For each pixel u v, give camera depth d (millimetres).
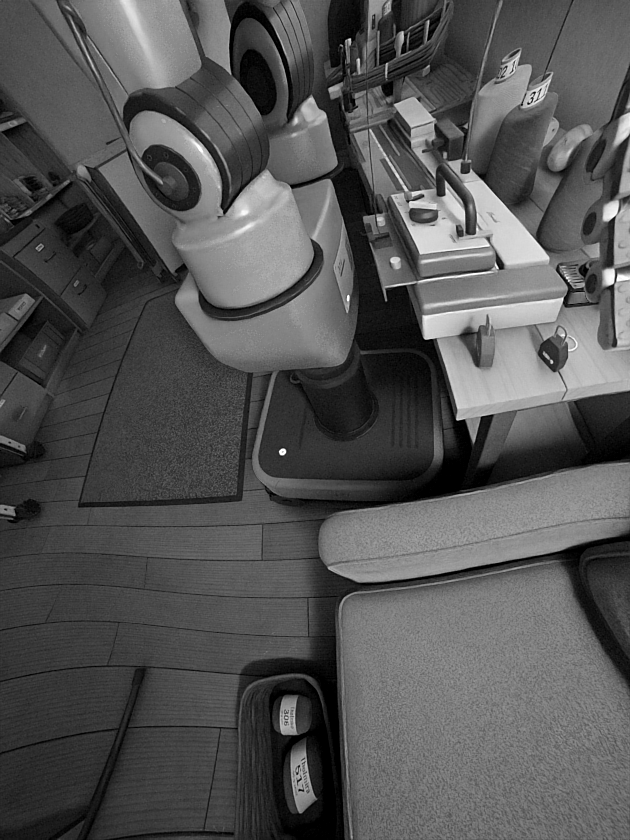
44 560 1328
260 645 948
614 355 398
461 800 425
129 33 215
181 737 865
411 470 892
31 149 2484
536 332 452
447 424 1191
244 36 420
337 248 532
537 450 855
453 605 537
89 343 2226
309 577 1039
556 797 418
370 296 1633
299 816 735
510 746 436
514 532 439
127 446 1544
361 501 1023
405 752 451
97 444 1617
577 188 445
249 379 1546
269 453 1033
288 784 707
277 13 417
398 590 599
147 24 215
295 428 1055
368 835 437
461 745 444
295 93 453
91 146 2465
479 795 424
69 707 993
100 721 947
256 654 934
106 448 1580
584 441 870
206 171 255
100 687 993
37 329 2116
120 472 1471
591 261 433
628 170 102
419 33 1130
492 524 447
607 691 436
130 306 2303
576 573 509
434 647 505
